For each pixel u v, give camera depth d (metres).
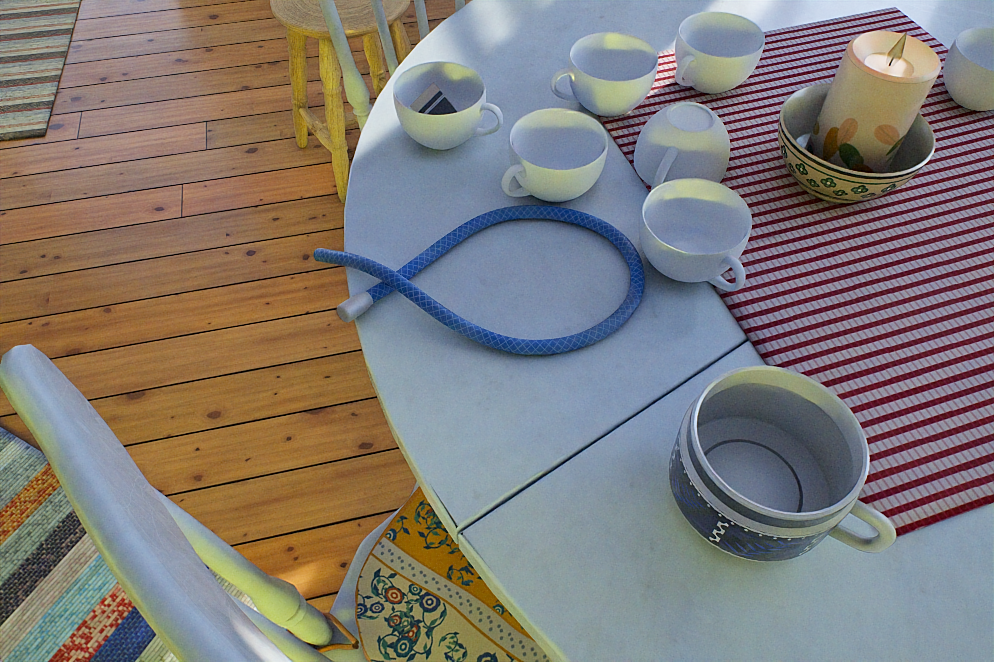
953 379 0.664
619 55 0.906
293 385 1.553
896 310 0.713
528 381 0.662
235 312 1.672
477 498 0.593
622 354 0.681
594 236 0.774
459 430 0.631
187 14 2.439
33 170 1.963
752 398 0.588
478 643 0.794
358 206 0.799
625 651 0.523
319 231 1.832
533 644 0.794
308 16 1.594
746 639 0.529
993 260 0.754
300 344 1.618
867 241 0.770
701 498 0.517
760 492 0.575
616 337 0.693
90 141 2.037
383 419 1.504
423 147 0.860
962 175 0.834
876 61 0.724
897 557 0.566
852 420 0.526
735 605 0.543
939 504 0.590
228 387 1.549
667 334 0.695
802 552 0.530
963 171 0.838
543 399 0.651
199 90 2.184
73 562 1.315
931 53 0.713
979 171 0.838
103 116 2.106
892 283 0.734
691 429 0.521
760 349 0.683
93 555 1.323
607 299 0.721
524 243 0.767
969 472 0.608
